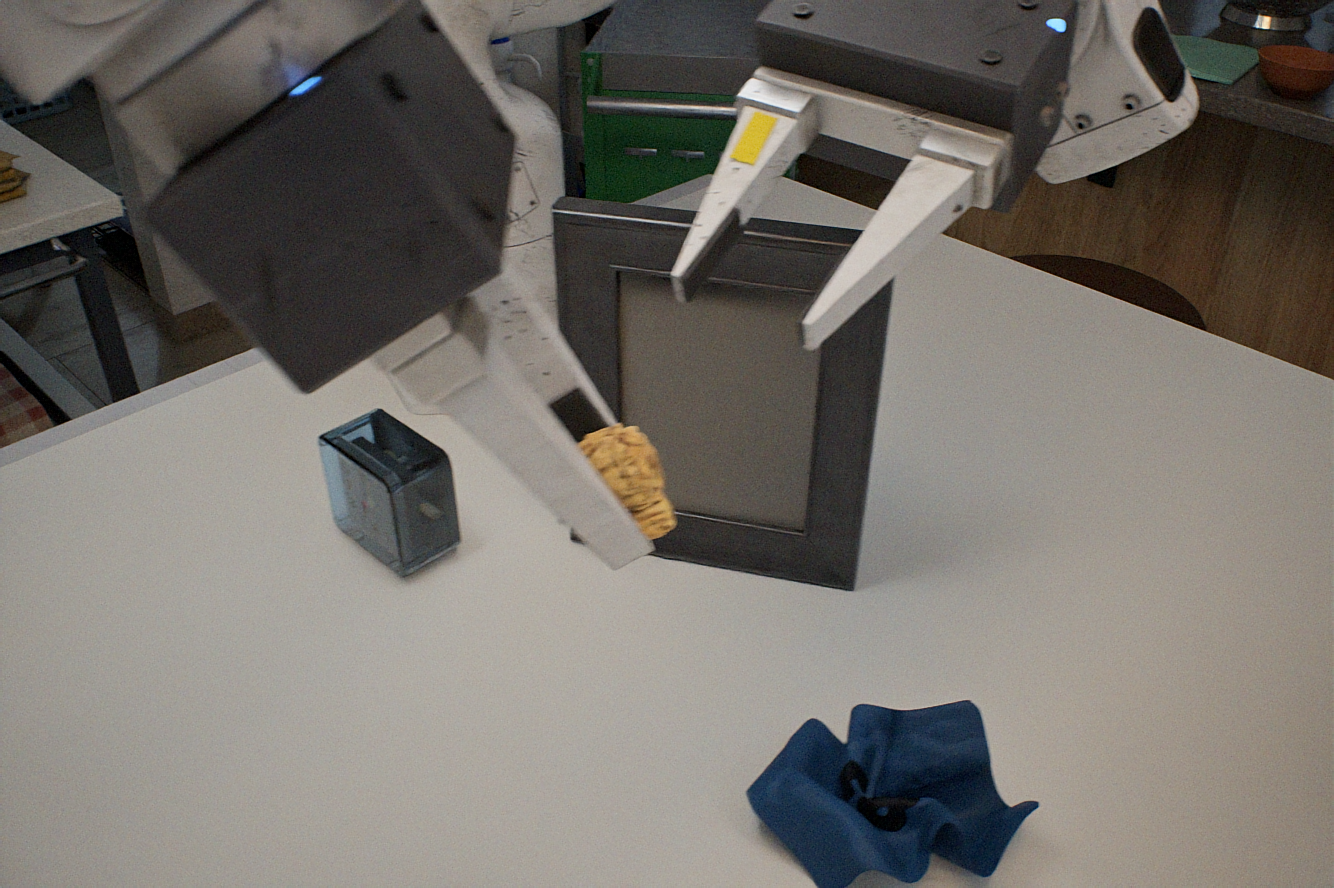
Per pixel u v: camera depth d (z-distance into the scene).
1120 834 0.591
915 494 0.832
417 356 0.235
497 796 0.612
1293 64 1.305
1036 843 0.587
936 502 0.824
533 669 0.689
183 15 0.206
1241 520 0.807
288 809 0.603
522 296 0.299
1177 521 0.806
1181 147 1.553
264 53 0.211
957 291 1.095
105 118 2.397
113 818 0.597
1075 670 0.688
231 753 0.634
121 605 0.732
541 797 0.611
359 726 0.651
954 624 0.721
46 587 0.745
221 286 0.220
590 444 0.289
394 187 0.213
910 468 0.858
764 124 0.363
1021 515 0.812
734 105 1.743
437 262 0.221
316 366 0.230
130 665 0.688
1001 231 1.814
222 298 0.221
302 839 0.588
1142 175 1.610
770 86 0.370
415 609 0.731
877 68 0.350
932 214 0.333
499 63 2.694
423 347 0.232
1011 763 0.630
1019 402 0.934
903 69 0.345
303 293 0.222
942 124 0.348
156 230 0.213
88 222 1.400
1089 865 0.576
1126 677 0.683
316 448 0.878
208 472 0.852
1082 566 0.767
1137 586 0.750
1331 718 0.654
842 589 0.748
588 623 0.722
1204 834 0.590
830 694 0.673
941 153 0.342
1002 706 0.665
